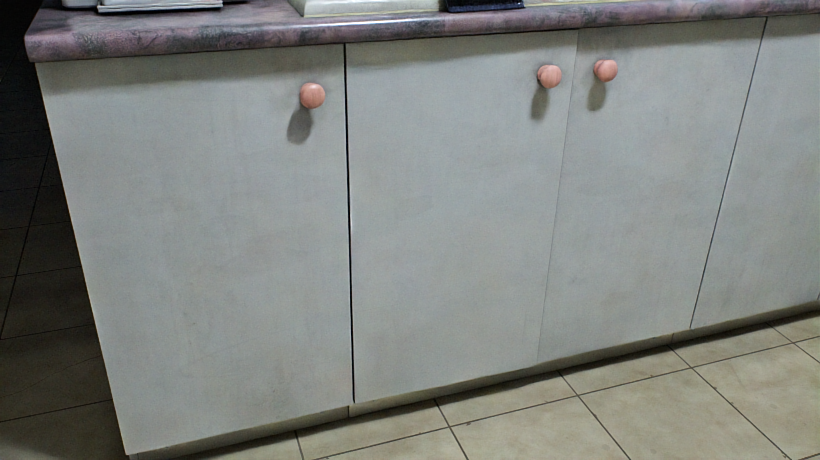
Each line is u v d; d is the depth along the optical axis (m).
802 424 1.614
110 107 1.082
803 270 1.839
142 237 1.193
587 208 1.496
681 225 1.614
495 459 1.502
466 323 1.521
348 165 1.265
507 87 1.294
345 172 1.267
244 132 1.171
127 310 1.244
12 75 3.925
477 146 1.330
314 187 1.259
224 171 1.190
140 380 1.317
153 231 1.195
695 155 1.532
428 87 1.244
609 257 1.582
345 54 1.173
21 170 2.784
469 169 1.347
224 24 1.074
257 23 1.086
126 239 1.185
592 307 1.636
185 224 1.209
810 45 1.501
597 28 1.308
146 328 1.273
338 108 1.208
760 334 1.917
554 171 1.414
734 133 1.541
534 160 1.386
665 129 1.471
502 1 1.217
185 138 1.142
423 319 1.478
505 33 1.245
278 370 1.414
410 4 1.183
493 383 1.711
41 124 3.246
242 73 1.126
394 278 1.407
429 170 1.320
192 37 1.051
